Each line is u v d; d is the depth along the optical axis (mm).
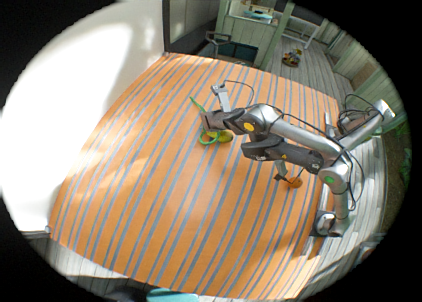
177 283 455
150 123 714
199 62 910
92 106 611
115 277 972
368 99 1602
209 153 677
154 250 511
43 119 387
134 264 476
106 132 684
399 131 2138
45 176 465
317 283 987
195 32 1707
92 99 589
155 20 602
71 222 513
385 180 1527
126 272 455
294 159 464
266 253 526
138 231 536
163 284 447
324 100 875
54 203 533
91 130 675
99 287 879
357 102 1773
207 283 463
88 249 476
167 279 460
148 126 707
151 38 699
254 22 1285
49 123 421
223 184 631
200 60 920
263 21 1332
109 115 719
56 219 506
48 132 431
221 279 473
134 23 499
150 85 806
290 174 663
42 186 454
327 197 630
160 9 553
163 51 904
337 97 2034
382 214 1313
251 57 1700
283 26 1195
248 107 434
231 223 574
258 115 375
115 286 921
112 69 600
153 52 812
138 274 458
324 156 342
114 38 475
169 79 830
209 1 1308
